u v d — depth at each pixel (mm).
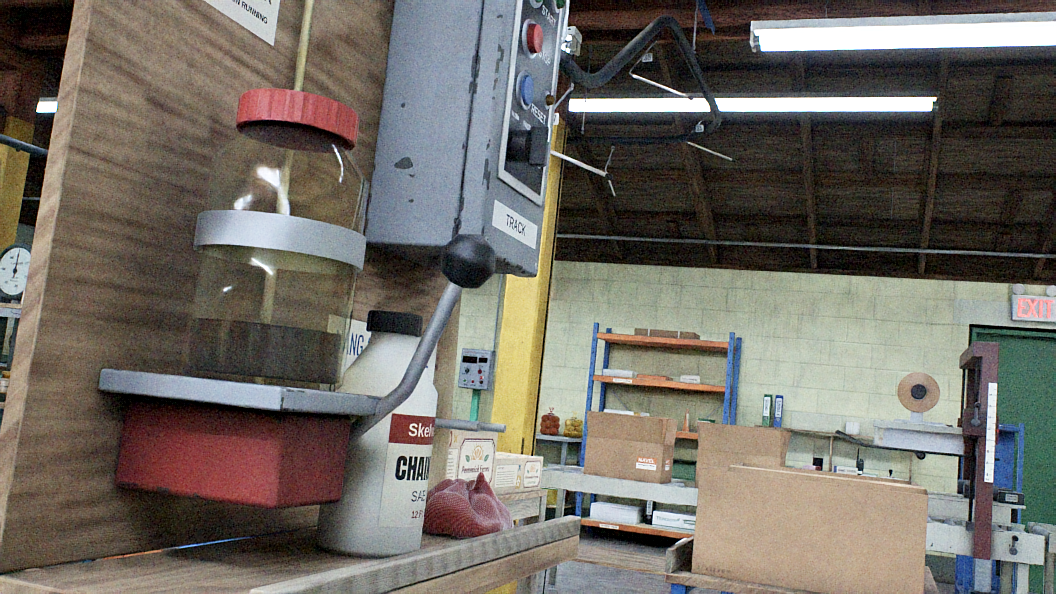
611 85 7060
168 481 514
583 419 8829
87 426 509
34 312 476
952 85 6352
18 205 6337
